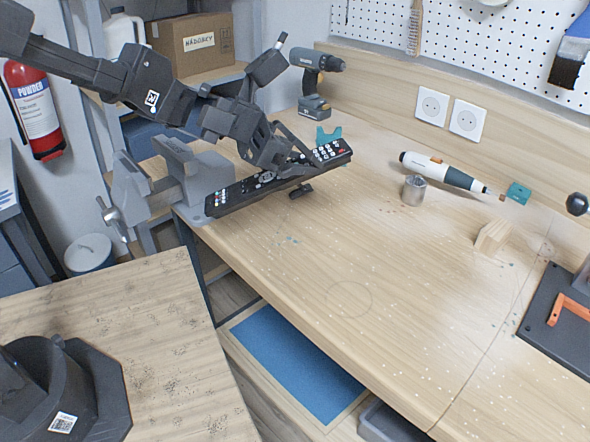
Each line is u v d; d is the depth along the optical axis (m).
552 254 0.539
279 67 0.393
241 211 0.640
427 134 0.849
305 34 1.028
